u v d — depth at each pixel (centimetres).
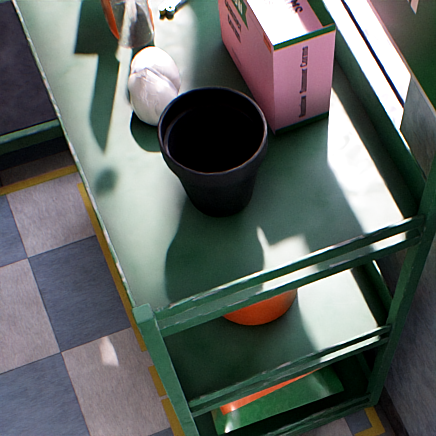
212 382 131.9
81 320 191.9
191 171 91.5
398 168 107.3
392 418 181.6
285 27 94.2
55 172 206.9
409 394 160.7
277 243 103.0
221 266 101.4
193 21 116.0
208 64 113.2
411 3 83.9
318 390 163.7
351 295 138.9
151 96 104.6
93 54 113.0
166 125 96.1
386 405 182.3
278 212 104.7
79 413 183.3
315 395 163.9
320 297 138.5
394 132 103.9
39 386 185.3
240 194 99.4
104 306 193.5
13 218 201.4
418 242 106.0
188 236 102.8
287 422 166.7
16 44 200.4
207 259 101.7
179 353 133.5
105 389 185.7
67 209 203.0
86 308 193.1
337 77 113.3
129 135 108.2
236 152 104.2
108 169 106.0
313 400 164.1
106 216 103.4
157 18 115.9
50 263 197.2
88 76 111.5
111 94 110.6
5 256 197.4
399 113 142.6
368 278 140.3
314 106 107.2
